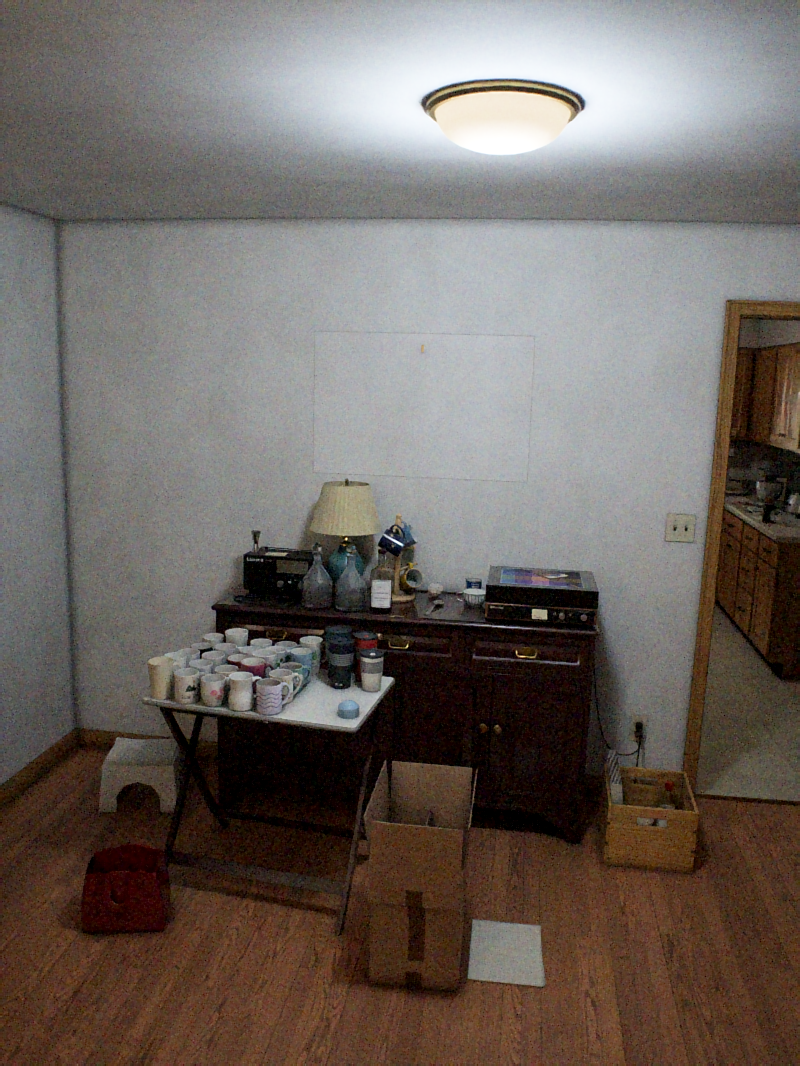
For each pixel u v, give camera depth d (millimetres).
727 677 5412
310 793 3763
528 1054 2305
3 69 1812
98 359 3804
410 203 3196
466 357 3570
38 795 3650
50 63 1776
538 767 3372
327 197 3127
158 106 2072
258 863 3204
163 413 3803
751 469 7557
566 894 3060
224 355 3717
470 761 3416
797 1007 2492
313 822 3517
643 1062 2280
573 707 3308
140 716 4083
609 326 3465
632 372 3484
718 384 3442
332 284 3597
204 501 3847
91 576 3993
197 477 3832
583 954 2731
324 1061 2262
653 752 3748
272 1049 2297
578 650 3274
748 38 1543
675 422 3493
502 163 2553
